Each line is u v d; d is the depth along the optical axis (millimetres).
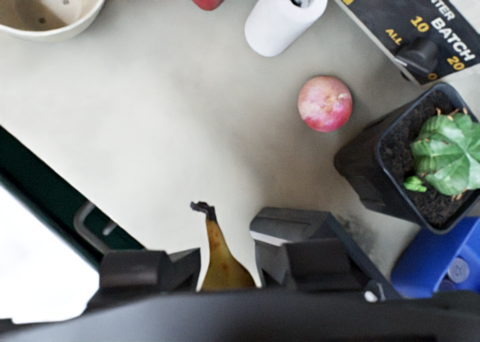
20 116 323
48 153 327
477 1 293
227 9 375
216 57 369
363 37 410
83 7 334
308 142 385
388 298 253
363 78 406
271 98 379
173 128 354
